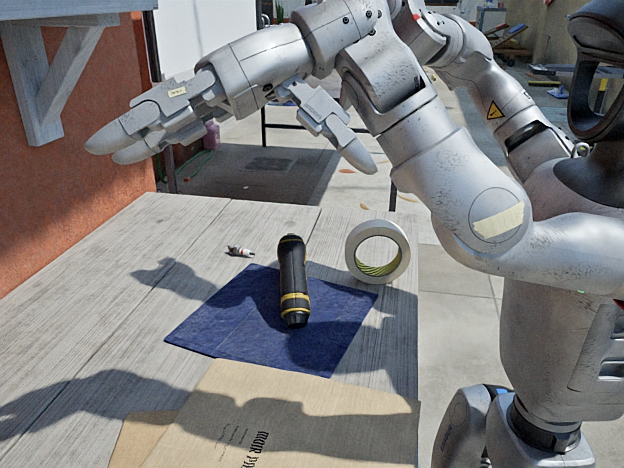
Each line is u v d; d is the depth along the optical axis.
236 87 0.341
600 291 0.394
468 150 0.370
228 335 0.722
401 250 0.828
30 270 0.876
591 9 0.452
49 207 0.910
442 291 2.387
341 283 0.860
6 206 0.810
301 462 0.523
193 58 2.983
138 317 0.766
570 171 0.547
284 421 0.572
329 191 3.550
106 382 0.640
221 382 0.631
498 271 0.394
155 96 0.337
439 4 14.625
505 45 10.537
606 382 0.530
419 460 1.528
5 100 0.790
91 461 0.533
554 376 0.550
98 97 1.024
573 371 0.532
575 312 0.501
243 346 0.700
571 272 0.382
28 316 0.767
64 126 0.930
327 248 0.976
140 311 0.781
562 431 0.638
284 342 0.709
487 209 0.369
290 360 0.674
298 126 4.400
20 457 0.538
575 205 0.511
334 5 0.360
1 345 0.704
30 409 0.598
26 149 0.842
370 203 3.356
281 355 0.683
